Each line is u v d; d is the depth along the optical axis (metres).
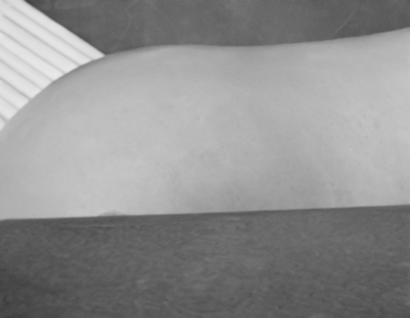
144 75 0.130
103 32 0.314
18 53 0.301
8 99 0.297
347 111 0.134
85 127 0.123
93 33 0.314
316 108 0.131
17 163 0.125
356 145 0.131
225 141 0.122
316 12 0.319
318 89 0.135
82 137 0.122
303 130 0.128
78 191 0.117
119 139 0.120
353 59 0.144
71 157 0.121
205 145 0.120
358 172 0.129
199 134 0.121
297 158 0.124
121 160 0.118
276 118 0.127
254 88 0.131
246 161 0.121
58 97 0.130
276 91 0.131
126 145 0.120
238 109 0.126
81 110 0.125
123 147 0.119
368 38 0.154
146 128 0.121
